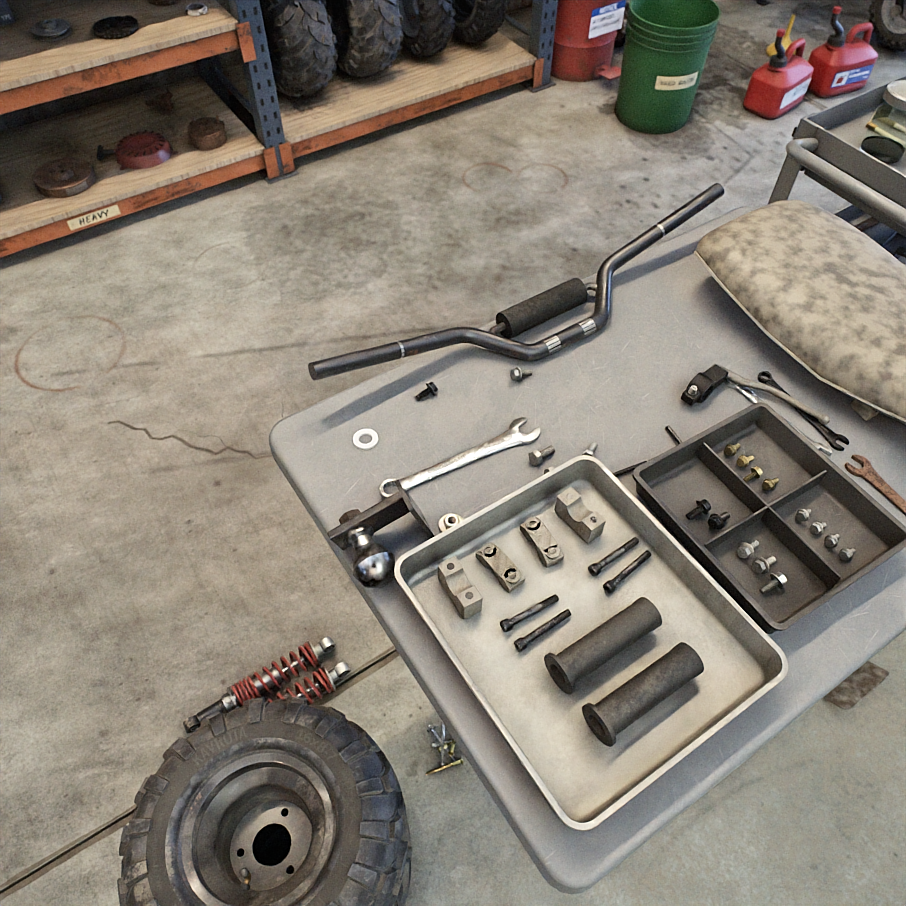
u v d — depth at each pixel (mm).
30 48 2013
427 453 913
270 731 1068
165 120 2511
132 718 1450
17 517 1719
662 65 2507
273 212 2412
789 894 1283
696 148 2655
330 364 895
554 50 2873
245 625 1566
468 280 2222
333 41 2414
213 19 2124
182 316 2120
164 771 1041
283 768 1075
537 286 2209
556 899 1275
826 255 994
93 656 1524
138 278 2215
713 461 884
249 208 2423
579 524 827
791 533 819
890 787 1387
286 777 1075
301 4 2304
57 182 2255
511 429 928
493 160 2599
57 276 2217
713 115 2788
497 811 1357
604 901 1274
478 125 2733
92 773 1389
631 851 660
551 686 741
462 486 885
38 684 1488
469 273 2241
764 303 970
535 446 921
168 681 1494
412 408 956
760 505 844
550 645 767
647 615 749
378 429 935
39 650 1530
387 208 2430
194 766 1039
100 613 1580
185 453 1832
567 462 857
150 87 2655
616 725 686
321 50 2395
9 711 1456
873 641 773
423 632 775
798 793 1379
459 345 1024
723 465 871
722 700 734
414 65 2750
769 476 894
